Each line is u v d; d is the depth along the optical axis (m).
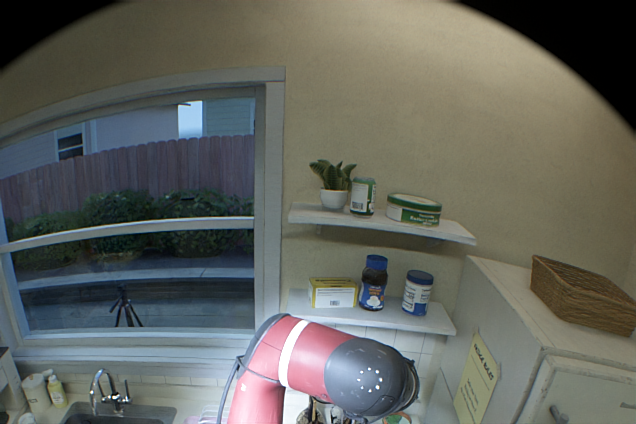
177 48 0.771
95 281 4.338
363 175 1.051
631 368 0.716
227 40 0.760
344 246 1.216
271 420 0.645
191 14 0.683
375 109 0.899
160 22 0.694
